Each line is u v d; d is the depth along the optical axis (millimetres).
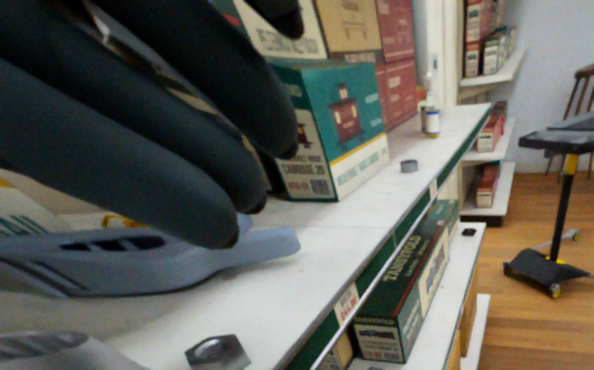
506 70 2341
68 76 72
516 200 3281
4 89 63
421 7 3448
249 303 289
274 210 479
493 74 2282
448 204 1371
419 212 502
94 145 64
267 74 79
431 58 2076
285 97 81
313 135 439
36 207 333
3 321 270
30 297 294
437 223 1148
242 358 221
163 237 305
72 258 279
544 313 1832
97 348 177
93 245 309
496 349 1631
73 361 171
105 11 77
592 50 3386
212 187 70
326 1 679
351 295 314
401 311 762
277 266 341
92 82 72
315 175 472
